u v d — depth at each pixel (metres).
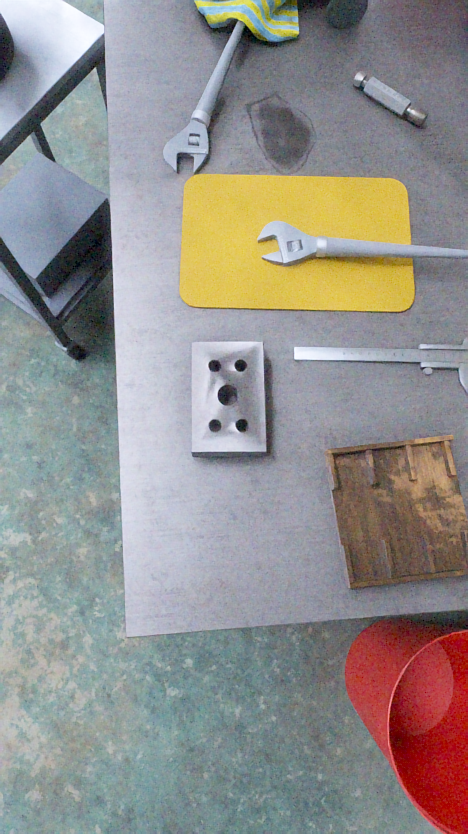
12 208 1.322
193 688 1.350
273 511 0.620
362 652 1.245
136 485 0.628
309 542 0.612
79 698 1.345
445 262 0.698
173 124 0.751
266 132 0.748
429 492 0.618
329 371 0.662
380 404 0.652
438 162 0.736
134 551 0.609
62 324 1.389
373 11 0.800
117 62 0.777
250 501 0.623
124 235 0.708
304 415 0.648
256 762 1.310
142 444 0.640
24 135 0.897
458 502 0.615
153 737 1.323
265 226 0.696
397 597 0.597
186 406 0.651
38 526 1.448
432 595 0.598
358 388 0.657
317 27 0.793
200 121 0.730
